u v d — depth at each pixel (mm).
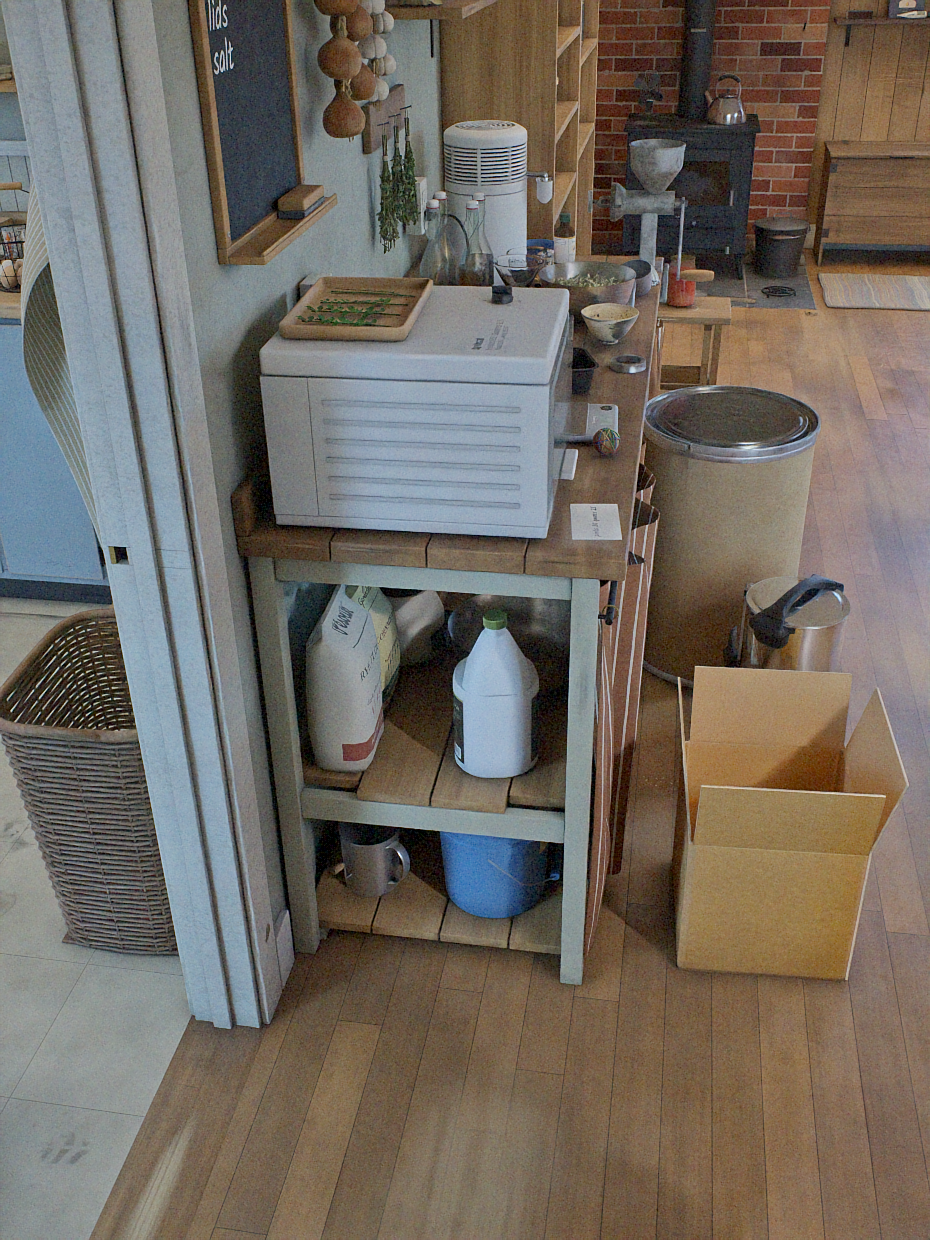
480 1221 1872
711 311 3384
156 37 1495
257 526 1921
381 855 2363
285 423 1811
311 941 2336
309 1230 1865
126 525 1708
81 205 1476
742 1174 1933
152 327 1551
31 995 2277
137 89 1420
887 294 6054
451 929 2333
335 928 2365
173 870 2033
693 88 6164
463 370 1728
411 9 2373
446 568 1857
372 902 2400
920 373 5082
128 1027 2208
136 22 1404
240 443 1888
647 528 2233
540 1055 2138
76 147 1441
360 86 2119
